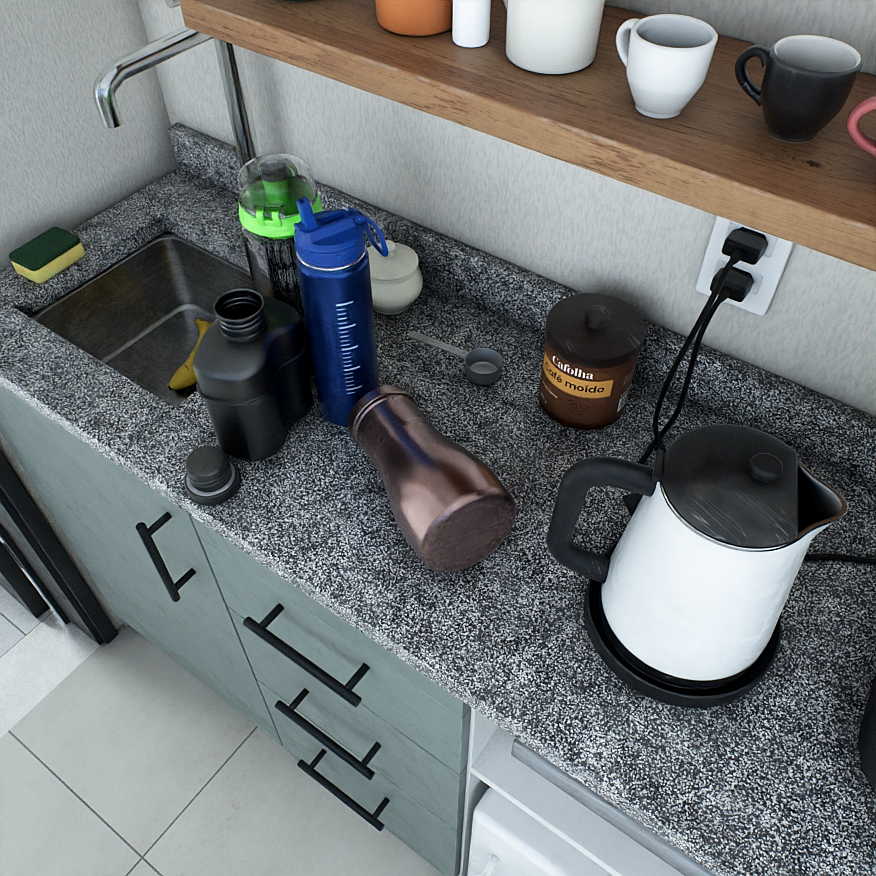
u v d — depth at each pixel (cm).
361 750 115.5
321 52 70.7
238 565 94.6
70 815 151.9
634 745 70.4
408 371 100.8
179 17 112.2
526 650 76.3
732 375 91.5
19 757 158.9
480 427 94.6
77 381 99.8
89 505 120.3
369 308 84.1
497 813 102.2
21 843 148.7
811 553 83.2
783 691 73.6
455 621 78.3
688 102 60.9
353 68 69.7
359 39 70.7
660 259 90.1
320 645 95.2
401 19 69.7
